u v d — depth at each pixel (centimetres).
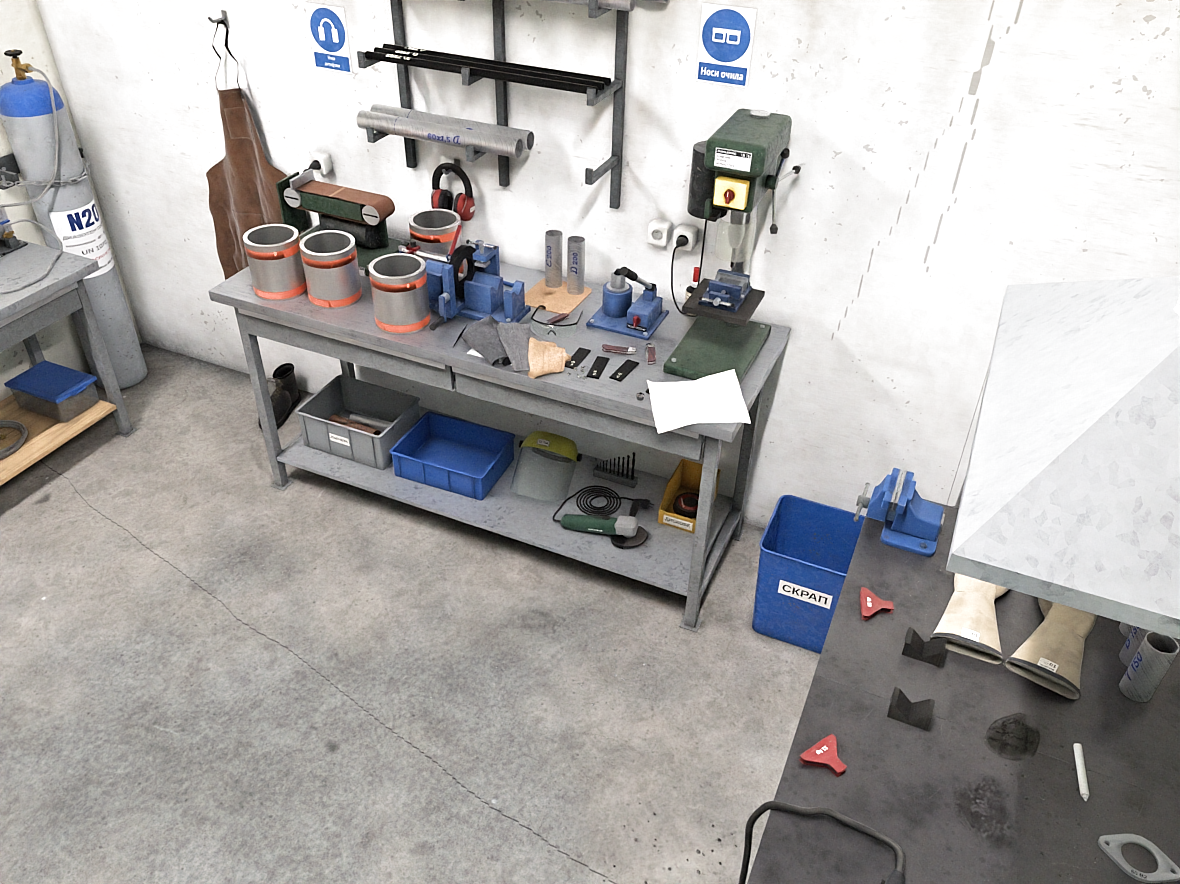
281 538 363.1
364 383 389.7
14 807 273.3
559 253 329.1
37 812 272.2
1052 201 264.0
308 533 365.6
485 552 358.6
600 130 308.7
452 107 327.1
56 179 381.0
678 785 281.3
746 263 296.6
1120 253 264.1
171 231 421.1
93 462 398.3
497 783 281.0
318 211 346.9
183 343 461.3
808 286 308.0
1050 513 122.4
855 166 281.0
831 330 313.2
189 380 448.2
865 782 183.6
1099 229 263.0
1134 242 261.2
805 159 286.0
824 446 339.1
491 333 299.3
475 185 340.6
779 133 263.2
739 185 261.1
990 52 250.7
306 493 384.4
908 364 308.4
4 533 363.3
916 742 191.0
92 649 319.1
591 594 342.1
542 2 293.6
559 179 324.9
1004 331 166.9
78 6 372.7
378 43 325.6
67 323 432.0
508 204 339.1
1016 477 127.3
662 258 324.9
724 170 259.7
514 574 349.6
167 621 329.3
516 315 316.7
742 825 271.6
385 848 264.5
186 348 462.4
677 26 280.5
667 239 315.9
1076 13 238.4
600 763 286.8
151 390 441.1
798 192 292.4
